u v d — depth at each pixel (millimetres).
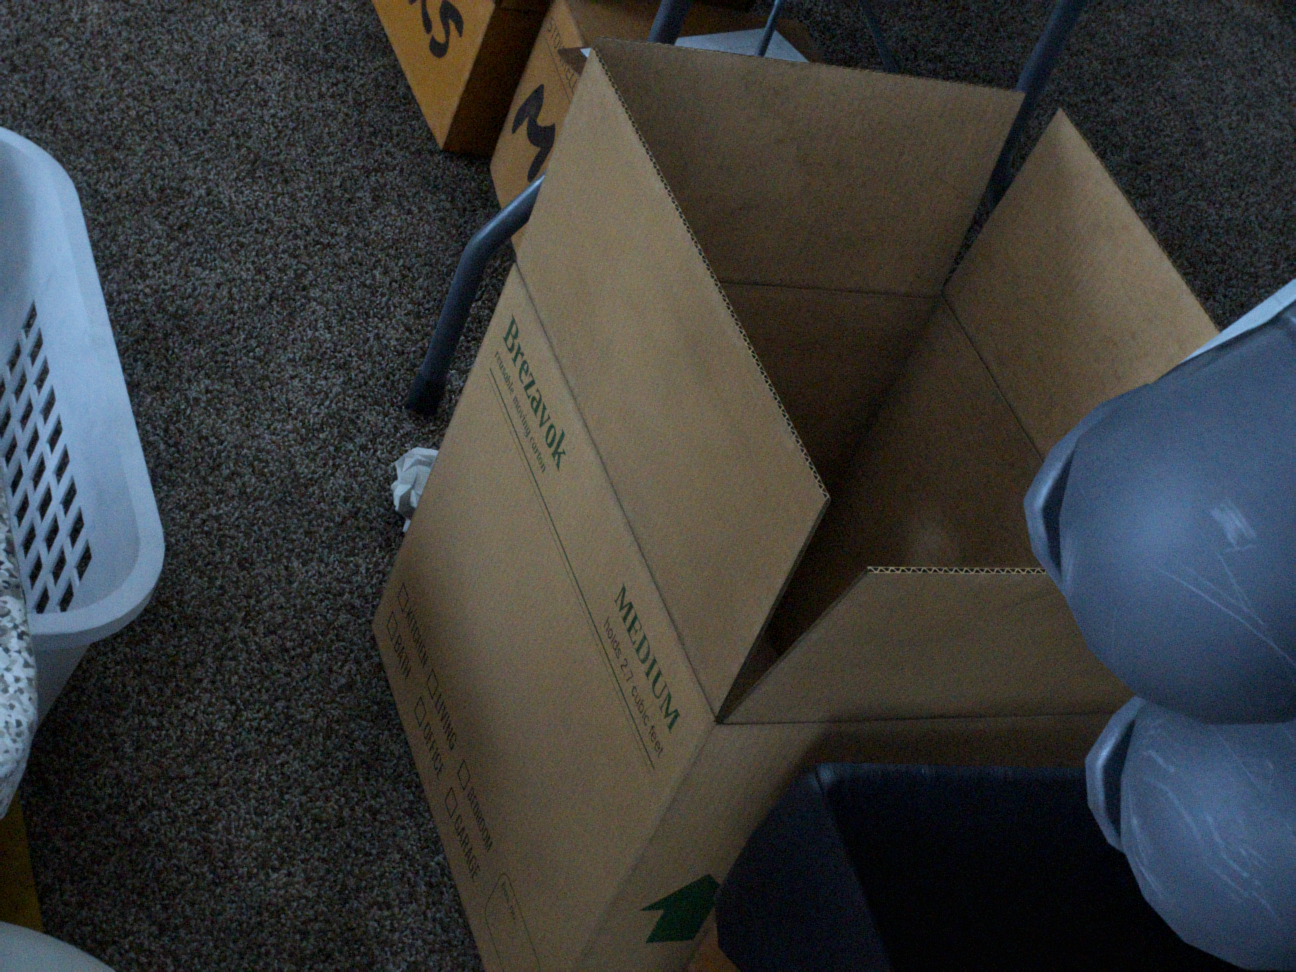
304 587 2095
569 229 1740
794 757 1603
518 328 1820
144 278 2328
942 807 1555
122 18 2637
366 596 2120
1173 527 144
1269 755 165
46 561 1833
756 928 1519
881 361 2048
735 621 1516
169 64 2604
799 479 1443
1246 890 166
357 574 2128
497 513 1847
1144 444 147
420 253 2513
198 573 2060
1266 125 3504
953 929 1658
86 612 1606
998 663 1565
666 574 1601
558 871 1740
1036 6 3505
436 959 1857
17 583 734
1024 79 2283
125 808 1848
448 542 1931
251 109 2593
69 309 1858
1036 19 3466
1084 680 1628
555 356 1763
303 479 2193
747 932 1529
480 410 1880
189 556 2075
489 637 1855
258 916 1820
